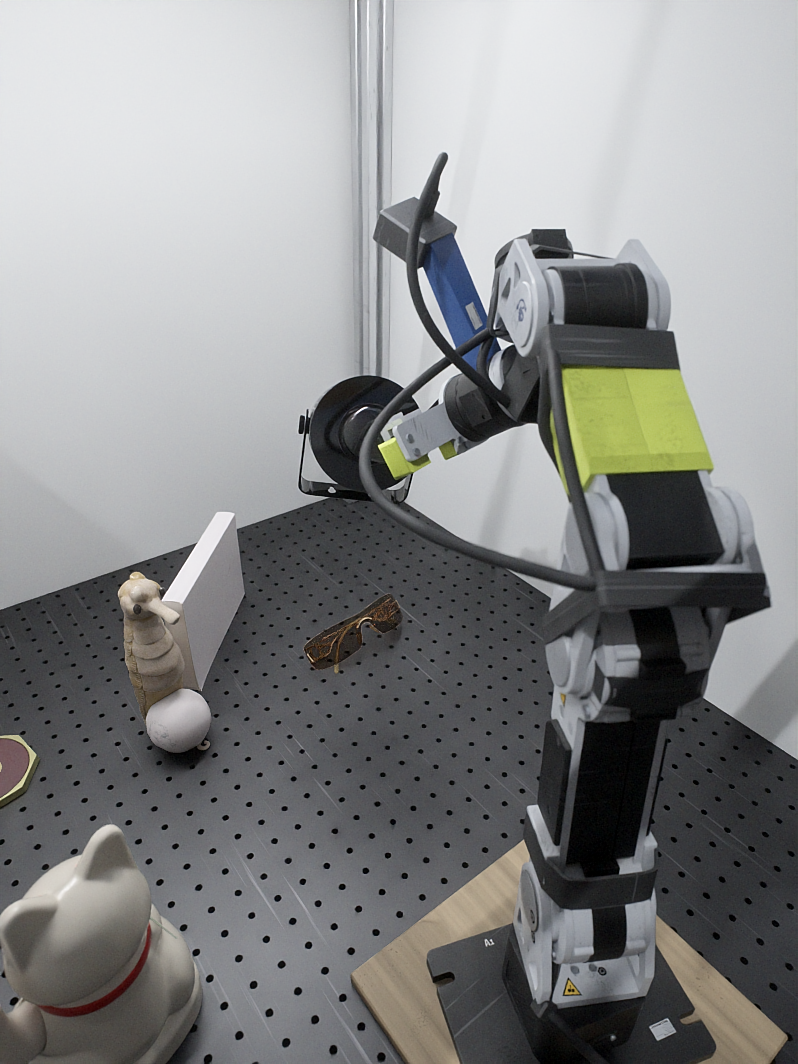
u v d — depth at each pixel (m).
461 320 0.510
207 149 0.855
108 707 0.805
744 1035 0.530
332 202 0.985
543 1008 0.470
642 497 0.352
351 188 0.994
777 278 0.627
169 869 0.643
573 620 0.356
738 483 0.717
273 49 0.852
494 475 1.007
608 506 0.339
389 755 0.757
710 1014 0.542
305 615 0.951
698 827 0.692
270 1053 0.524
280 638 0.911
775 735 0.776
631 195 0.710
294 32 0.858
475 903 0.611
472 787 0.725
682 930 0.607
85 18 0.728
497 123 0.811
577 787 0.426
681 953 0.579
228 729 0.786
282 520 1.153
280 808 0.699
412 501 1.192
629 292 0.403
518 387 0.481
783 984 0.572
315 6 0.860
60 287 0.822
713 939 0.601
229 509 1.102
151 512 1.021
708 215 0.657
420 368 1.063
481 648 0.904
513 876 0.632
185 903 0.617
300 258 0.992
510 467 0.976
